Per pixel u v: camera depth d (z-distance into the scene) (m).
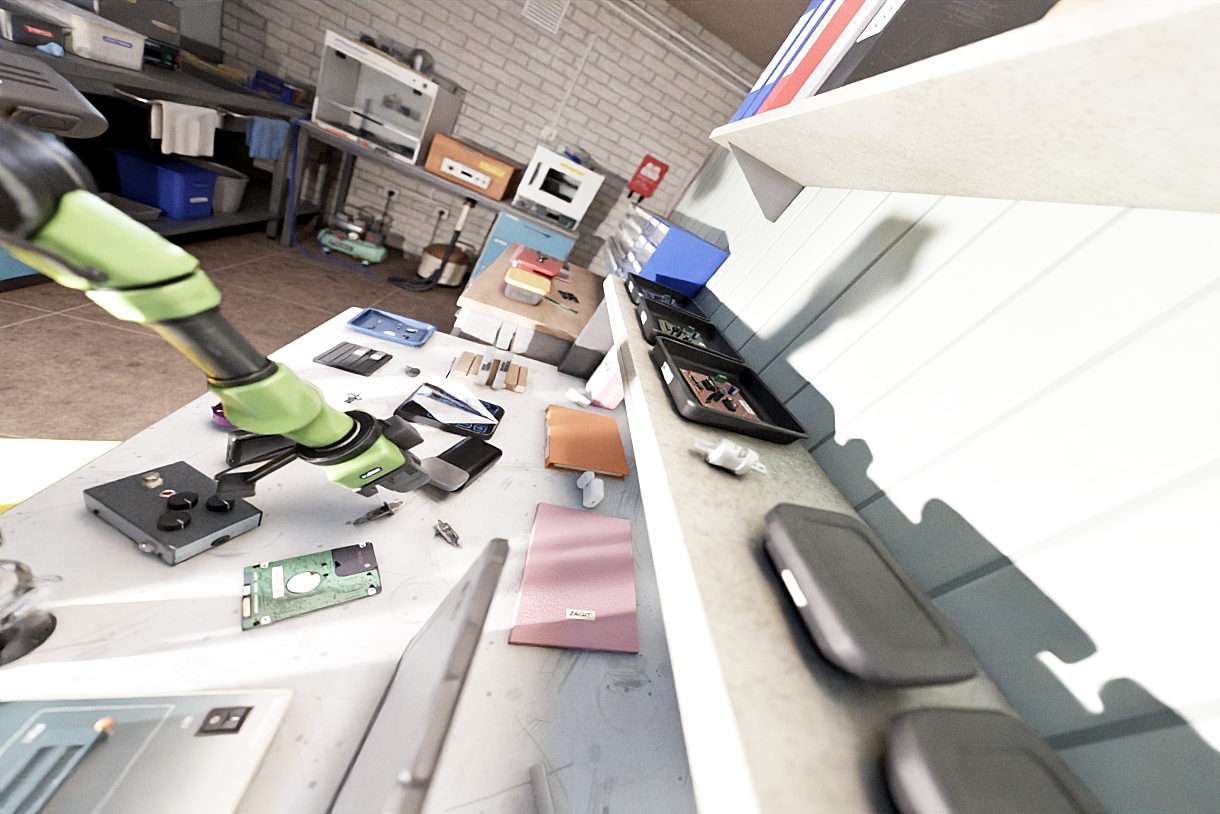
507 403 0.807
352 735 0.320
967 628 0.282
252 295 1.872
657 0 2.318
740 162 0.723
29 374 1.128
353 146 2.111
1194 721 0.196
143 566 0.355
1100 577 0.242
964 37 0.381
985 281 0.384
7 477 0.434
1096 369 0.287
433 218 2.936
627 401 0.435
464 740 0.345
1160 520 0.232
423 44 2.327
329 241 2.536
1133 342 0.277
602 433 0.823
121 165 1.669
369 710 0.337
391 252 3.048
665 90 2.597
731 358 0.584
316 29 2.240
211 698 0.277
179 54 1.590
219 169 2.081
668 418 0.385
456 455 0.579
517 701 0.385
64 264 0.192
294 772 0.292
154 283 0.223
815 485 0.394
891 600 0.229
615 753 0.383
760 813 0.142
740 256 0.872
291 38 2.251
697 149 2.838
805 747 0.169
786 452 0.435
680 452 0.339
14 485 0.431
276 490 0.462
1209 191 0.248
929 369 0.392
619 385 0.913
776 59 0.625
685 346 0.539
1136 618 0.224
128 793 0.233
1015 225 0.384
